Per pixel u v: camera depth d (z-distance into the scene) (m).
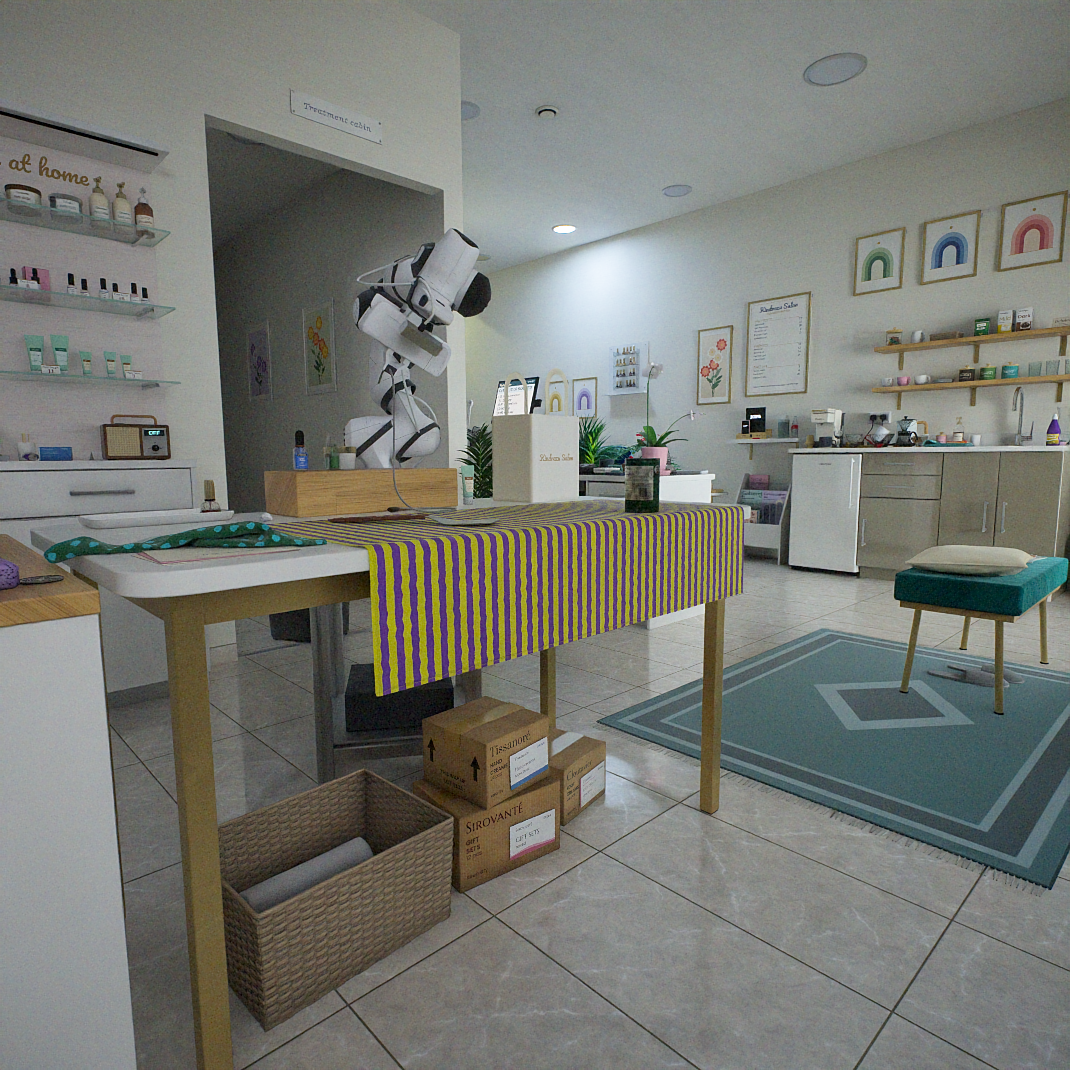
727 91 3.981
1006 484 4.042
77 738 0.680
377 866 1.151
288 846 1.350
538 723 1.472
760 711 2.295
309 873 1.302
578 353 7.050
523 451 1.711
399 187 3.712
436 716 1.497
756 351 5.618
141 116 2.513
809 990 1.110
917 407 4.796
